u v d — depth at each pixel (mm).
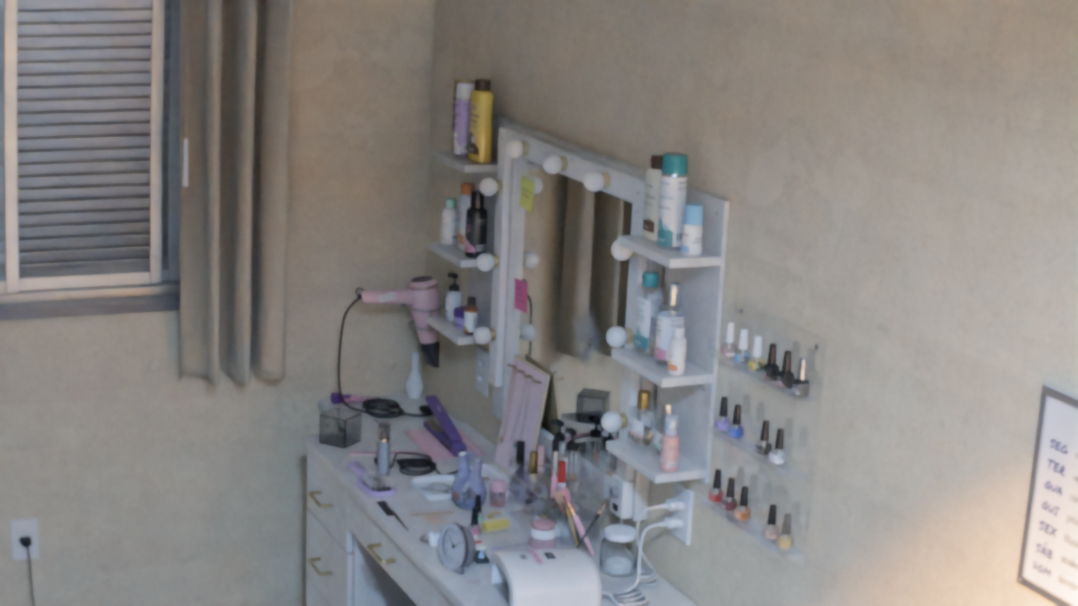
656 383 3511
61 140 4629
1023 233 2645
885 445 3013
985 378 2750
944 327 2843
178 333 4789
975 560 2791
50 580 4800
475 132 4410
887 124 2958
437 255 4945
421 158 4955
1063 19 2526
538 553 3660
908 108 2900
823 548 3208
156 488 4865
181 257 4697
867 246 3034
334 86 4805
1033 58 2596
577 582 3580
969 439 2795
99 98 4654
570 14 4075
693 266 3456
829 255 3145
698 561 3649
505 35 4428
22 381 4643
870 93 2998
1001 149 2682
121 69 4657
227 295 4758
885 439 3013
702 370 3558
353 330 4993
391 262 4992
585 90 4024
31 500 4727
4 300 4636
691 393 3618
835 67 3092
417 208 4985
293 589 5104
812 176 3182
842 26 3063
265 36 4592
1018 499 2685
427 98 4920
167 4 4687
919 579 2935
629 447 3697
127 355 4745
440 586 3729
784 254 3285
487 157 4416
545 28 4206
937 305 2858
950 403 2838
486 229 4470
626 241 3599
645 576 3774
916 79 2874
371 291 4766
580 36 4033
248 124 4553
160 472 4859
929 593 2910
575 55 4062
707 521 3606
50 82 4586
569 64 4095
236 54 4570
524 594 3544
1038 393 2631
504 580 3712
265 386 4926
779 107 3271
